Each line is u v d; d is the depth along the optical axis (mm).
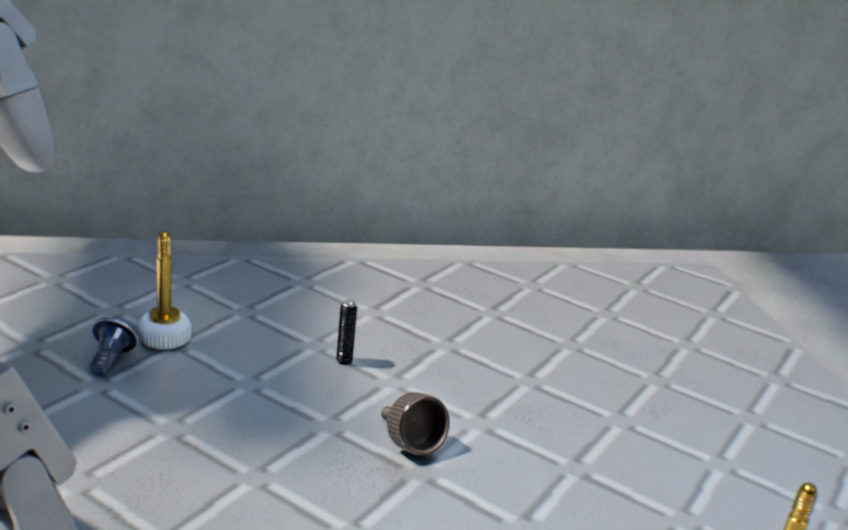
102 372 395
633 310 504
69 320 435
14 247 498
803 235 640
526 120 568
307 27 521
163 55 514
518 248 564
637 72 566
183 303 461
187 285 478
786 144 606
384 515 335
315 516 331
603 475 370
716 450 393
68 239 513
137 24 505
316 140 551
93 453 350
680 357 462
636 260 566
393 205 578
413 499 345
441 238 593
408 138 560
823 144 611
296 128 545
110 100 520
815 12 569
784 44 575
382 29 529
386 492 347
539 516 344
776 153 608
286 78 532
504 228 598
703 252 588
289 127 544
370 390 408
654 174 599
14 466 229
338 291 489
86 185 539
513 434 389
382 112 550
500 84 555
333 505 338
